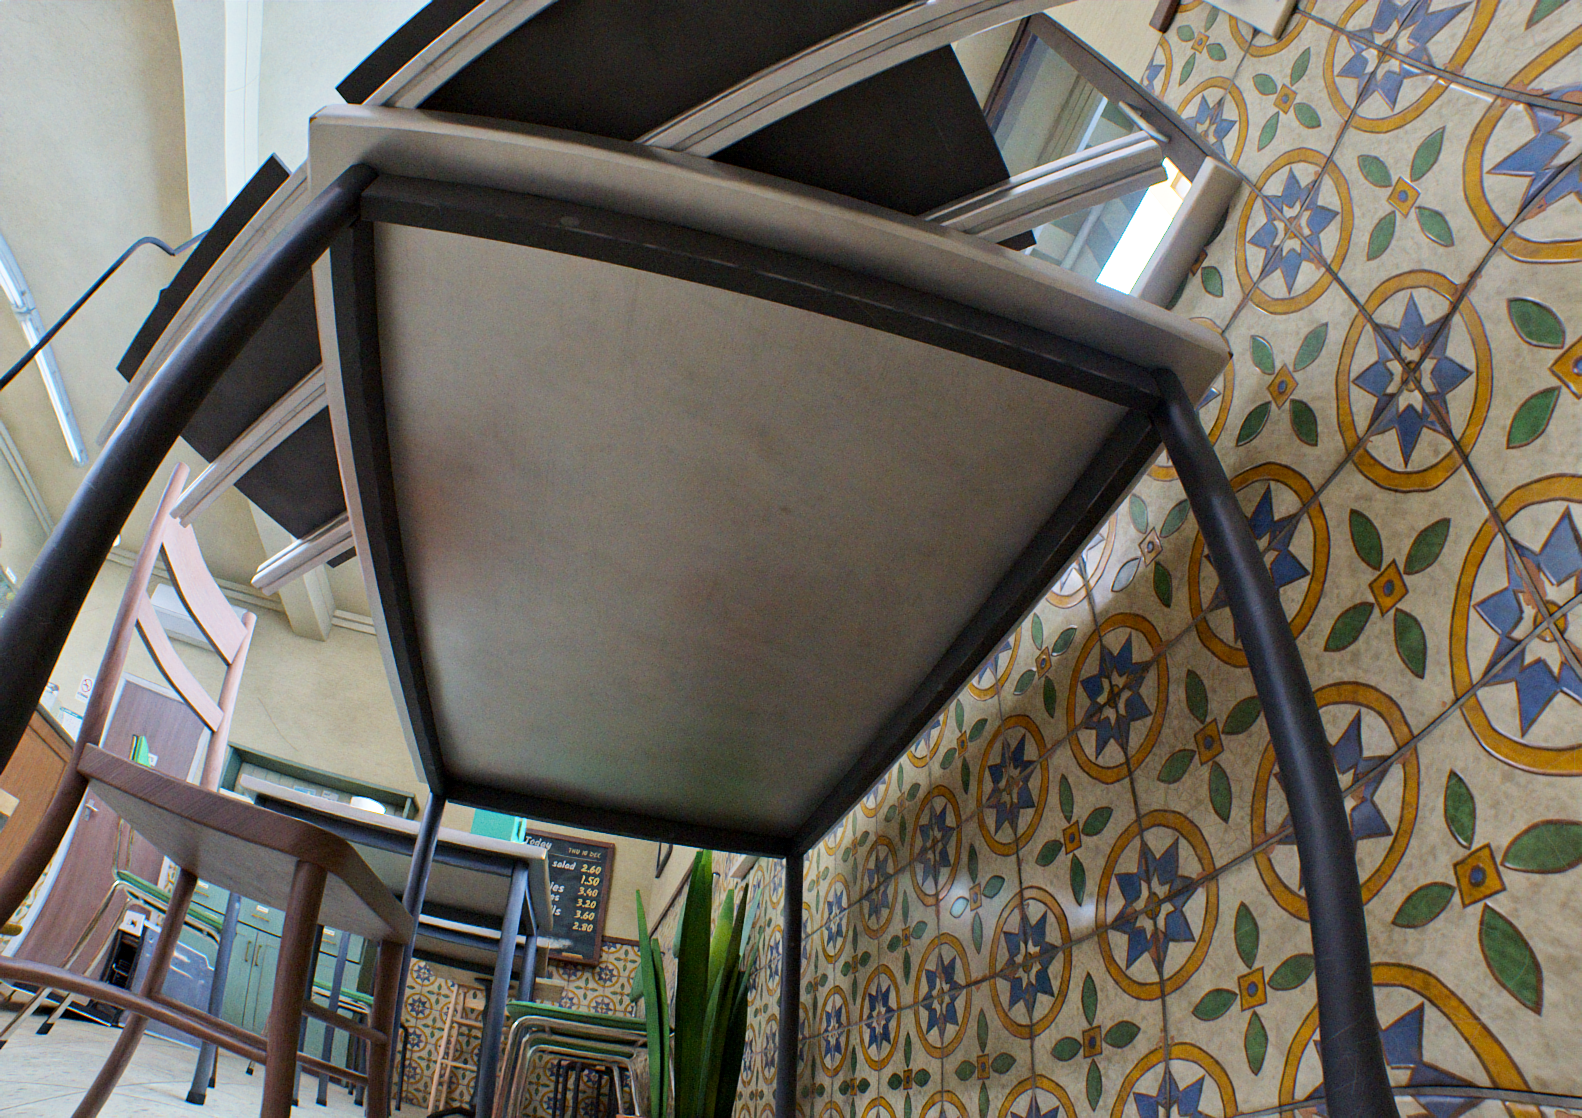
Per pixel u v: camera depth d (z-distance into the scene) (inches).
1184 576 24.21
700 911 51.42
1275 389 20.97
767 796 45.37
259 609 181.87
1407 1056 10.34
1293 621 18.86
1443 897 11.03
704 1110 44.22
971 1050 29.01
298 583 163.83
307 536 31.97
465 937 84.53
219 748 38.03
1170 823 21.99
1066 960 25.02
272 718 165.60
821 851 56.10
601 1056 83.57
